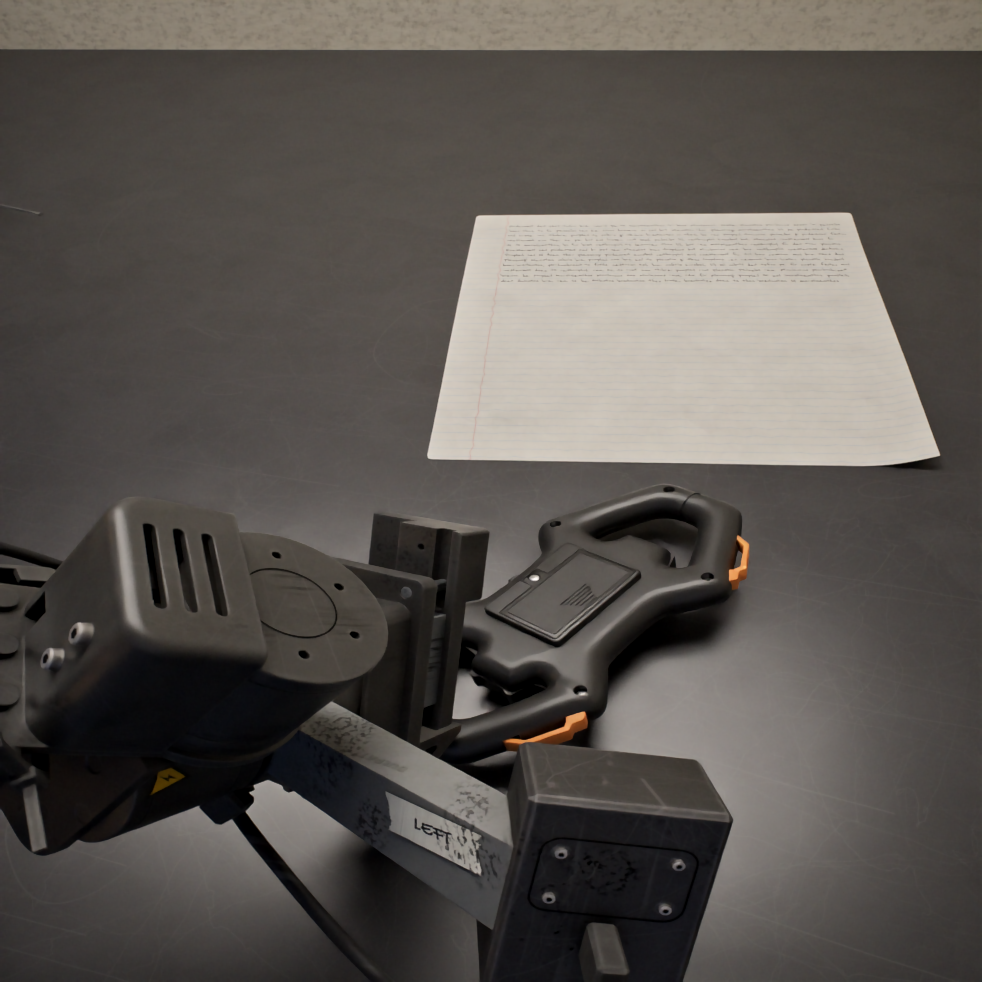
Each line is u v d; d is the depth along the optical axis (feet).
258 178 2.891
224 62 3.589
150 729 0.740
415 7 3.979
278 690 0.741
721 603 1.645
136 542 0.718
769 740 1.454
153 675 0.675
